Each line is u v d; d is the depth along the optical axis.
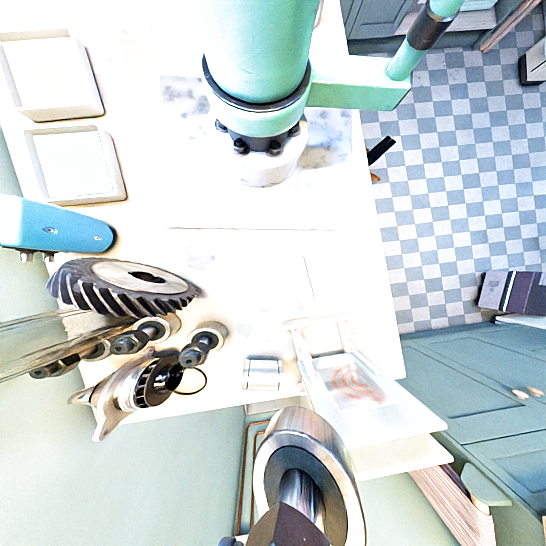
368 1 0.838
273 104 0.132
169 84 0.219
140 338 0.180
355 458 0.142
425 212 1.168
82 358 0.197
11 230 0.142
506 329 1.033
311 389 0.188
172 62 0.228
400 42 1.048
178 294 0.172
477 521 0.390
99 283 0.120
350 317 0.239
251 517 0.605
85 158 0.216
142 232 0.238
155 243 0.240
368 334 0.192
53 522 0.194
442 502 0.485
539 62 1.059
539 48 1.051
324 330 0.261
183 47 0.227
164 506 0.341
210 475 0.526
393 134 1.124
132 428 0.312
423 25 0.116
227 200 0.232
